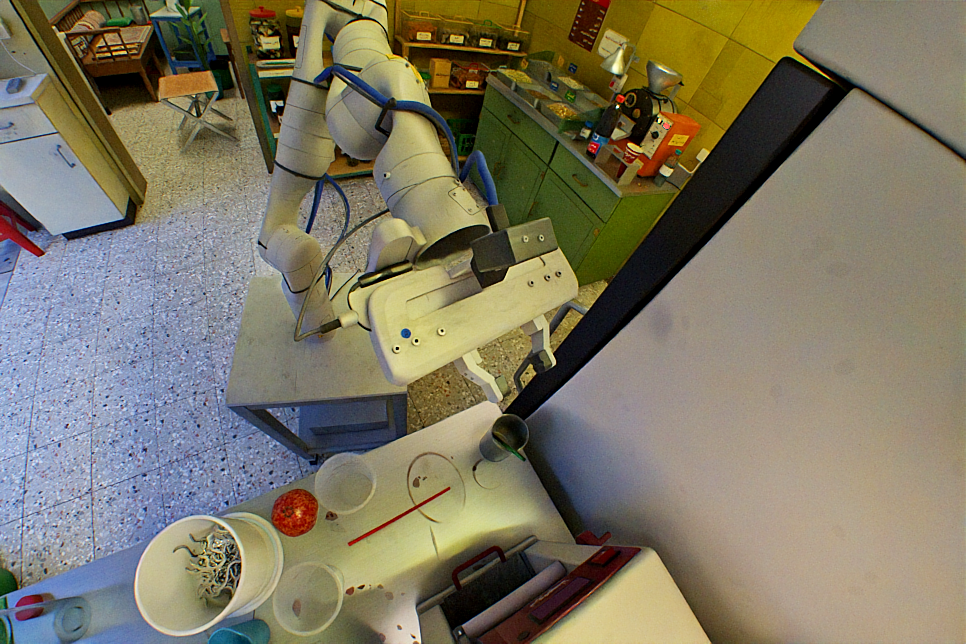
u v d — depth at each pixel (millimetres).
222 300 1621
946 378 153
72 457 1055
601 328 437
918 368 165
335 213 2162
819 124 175
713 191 254
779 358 247
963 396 147
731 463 314
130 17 2608
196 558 425
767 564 298
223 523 375
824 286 203
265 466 1269
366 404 1214
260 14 1348
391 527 540
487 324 254
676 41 1362
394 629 455
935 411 161
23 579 804
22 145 1087
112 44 2204
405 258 252
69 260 1495
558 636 228
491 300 262
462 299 254
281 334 778
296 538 492
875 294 177
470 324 248
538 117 1719
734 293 267
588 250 1790
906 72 129
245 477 1224
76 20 2207
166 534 355
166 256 1674
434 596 481
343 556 496
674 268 318
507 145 2056
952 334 146
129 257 1607
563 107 1708
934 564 170
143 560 326
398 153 248
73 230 1494
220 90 2666
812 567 255
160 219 1803
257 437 1321
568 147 1611
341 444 1204
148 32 2507
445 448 639
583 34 1770
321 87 414
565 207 1807
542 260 300
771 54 1073
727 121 1325
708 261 280
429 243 246
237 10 1383
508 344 1897
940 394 157
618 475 497
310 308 669
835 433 219
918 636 182
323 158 482
